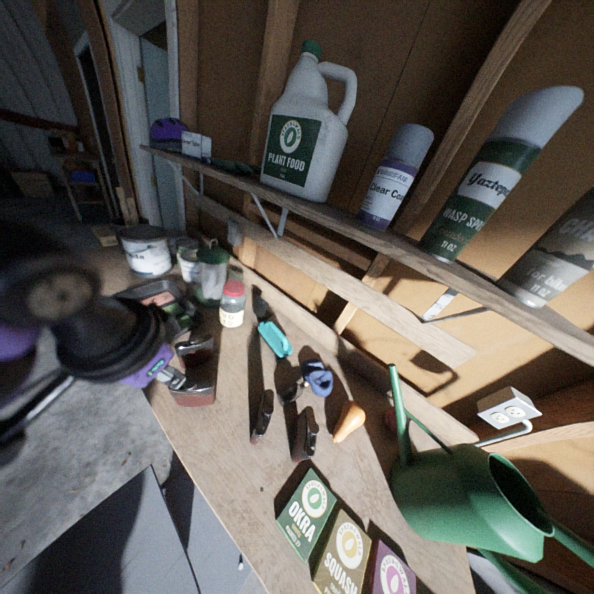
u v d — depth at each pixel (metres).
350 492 0.340
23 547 0.509
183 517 0.652
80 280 0.069
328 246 0.540
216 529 0.651
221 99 0.686
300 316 0.693
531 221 0.307
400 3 0.301
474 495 0.229
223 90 0.663
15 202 2.264
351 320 0.679
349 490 0.343
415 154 0.233
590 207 0.153
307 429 0.338
